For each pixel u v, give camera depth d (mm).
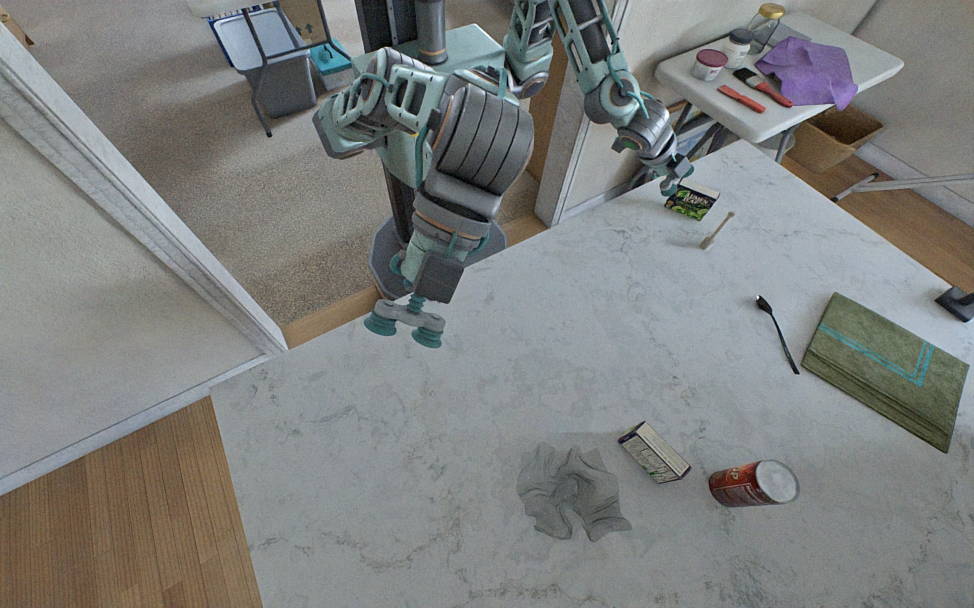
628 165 1882
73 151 722
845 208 2033
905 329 751
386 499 606
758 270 832
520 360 724
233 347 1389
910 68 1928
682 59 1386
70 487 1342
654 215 909
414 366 717
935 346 738
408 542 578
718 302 791
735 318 773
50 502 1318
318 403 681
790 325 766
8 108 630
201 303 1162
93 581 1210
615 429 663
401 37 926
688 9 1288
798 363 726
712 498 611
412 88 454
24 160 702
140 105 2424
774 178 975
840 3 1763
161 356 1241
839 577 561
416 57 882
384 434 655
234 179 2103
